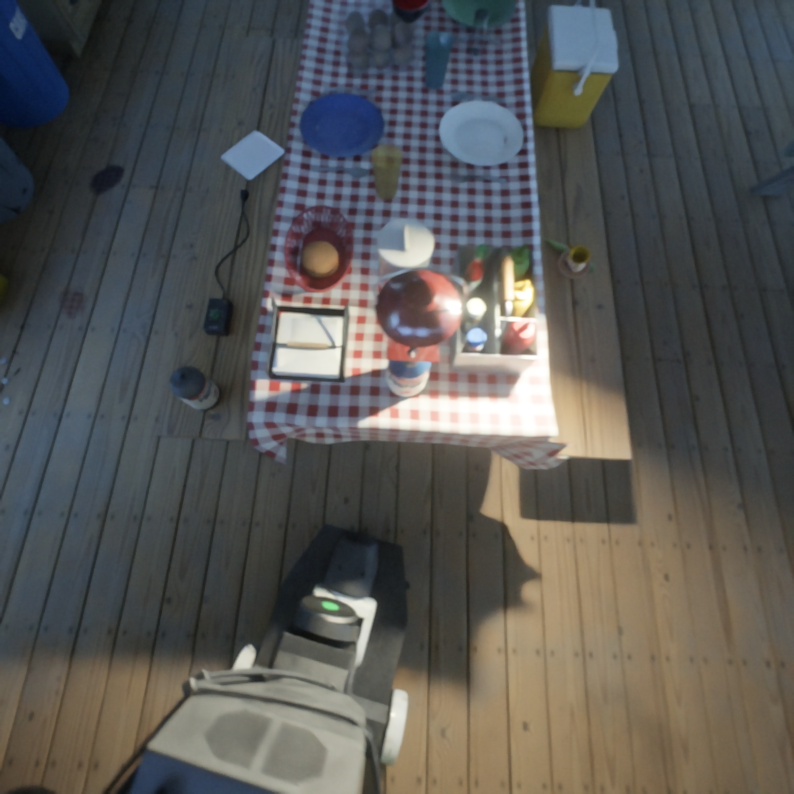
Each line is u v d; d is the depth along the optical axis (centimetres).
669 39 255.8
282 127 170.1
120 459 172.5
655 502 172.5
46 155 218.0
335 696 61.1
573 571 163.8
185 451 174.0
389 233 92.6
